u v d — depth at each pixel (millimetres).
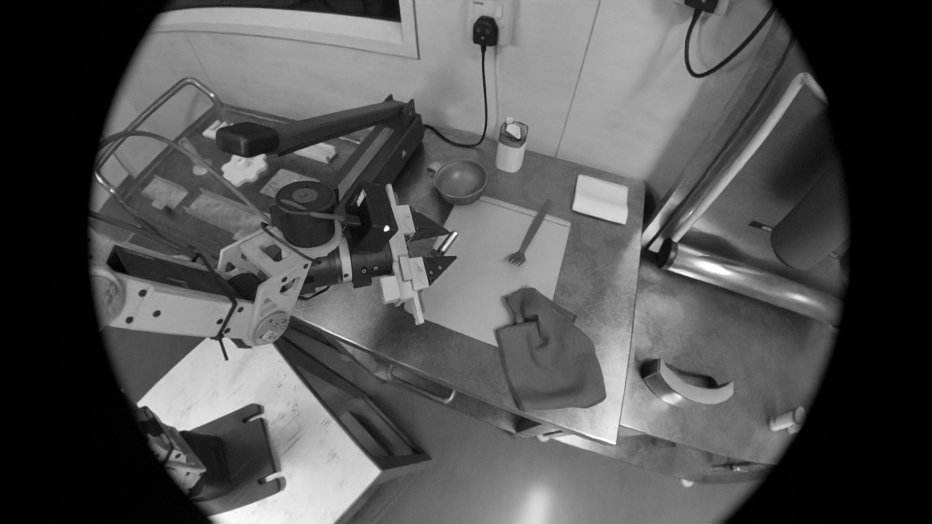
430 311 571
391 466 488
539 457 1176
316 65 859
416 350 535
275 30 797
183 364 471
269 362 483
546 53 634
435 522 1052
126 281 190
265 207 794
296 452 416
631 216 698
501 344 537
